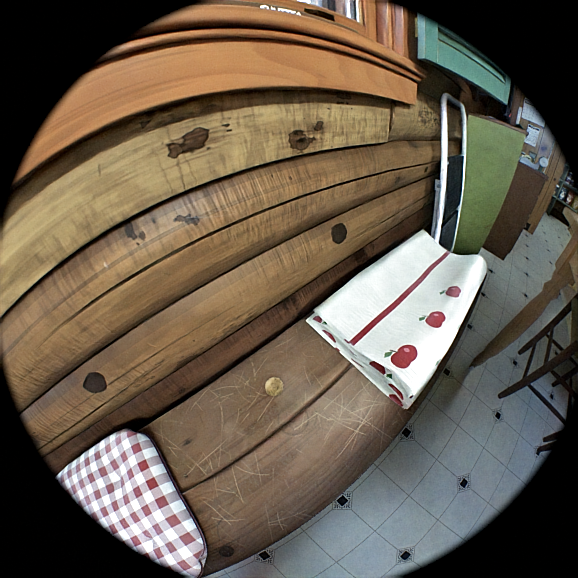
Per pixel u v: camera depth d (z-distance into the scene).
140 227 0.199
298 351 0.399
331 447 0.275
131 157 0.148
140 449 0.235
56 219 0.121
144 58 0.081
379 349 0.321
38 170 0.084
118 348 0.254
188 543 0.141
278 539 0.177
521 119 0.927
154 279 0.233
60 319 0.159
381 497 0.461
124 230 0.190
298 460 0.265
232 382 0.362
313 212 0.359
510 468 0.375
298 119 0.238
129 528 0.135
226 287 0.337
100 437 0.284
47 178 0.095
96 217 0.154
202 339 0.349
